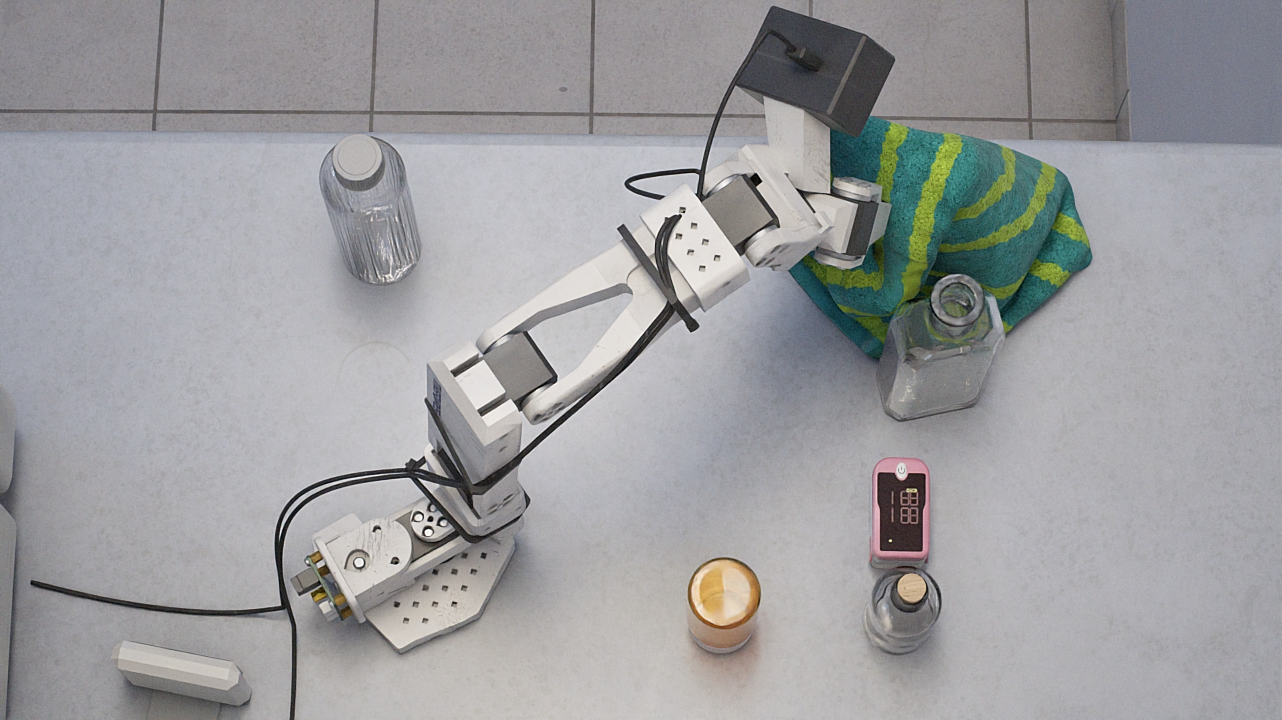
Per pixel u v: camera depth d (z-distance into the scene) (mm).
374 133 1793
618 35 2763
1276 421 1739
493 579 1696
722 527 1720
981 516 1722
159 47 2759
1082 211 1775
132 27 2765
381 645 1701
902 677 1696
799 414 1740
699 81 2750
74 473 1729
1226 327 1755
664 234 1486
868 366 1748
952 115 2741
